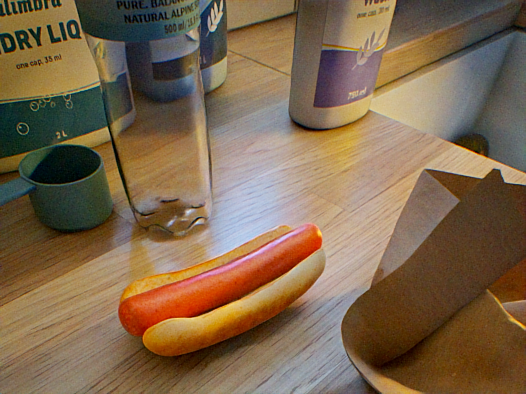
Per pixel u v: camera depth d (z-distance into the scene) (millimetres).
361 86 375
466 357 205
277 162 356
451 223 170
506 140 821
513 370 199
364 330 199
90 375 223
